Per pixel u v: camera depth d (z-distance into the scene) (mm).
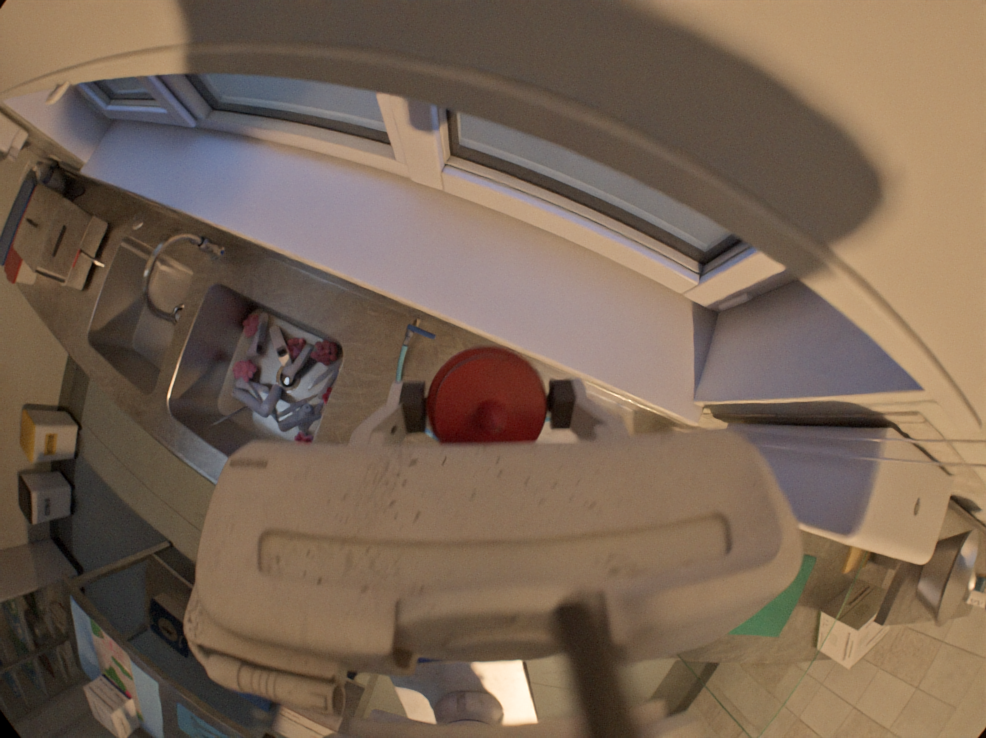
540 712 1623
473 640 83
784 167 108
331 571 94
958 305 91
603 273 662
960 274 79
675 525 108
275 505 107
